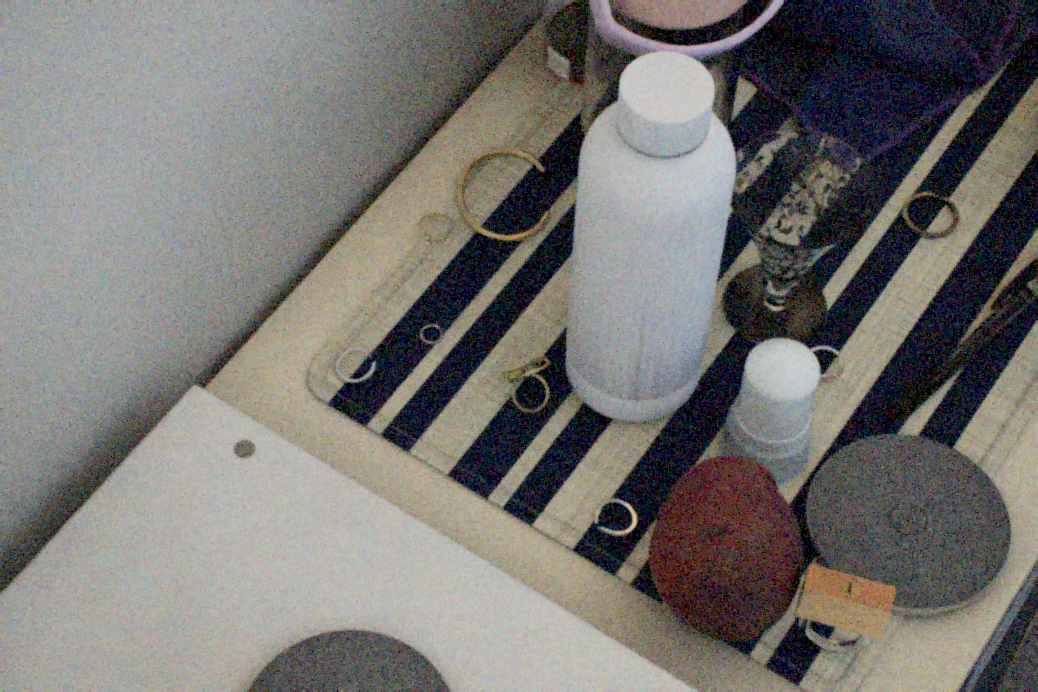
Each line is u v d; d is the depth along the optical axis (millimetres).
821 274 1101
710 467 965
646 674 927
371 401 1051
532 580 998
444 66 1148
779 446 1001
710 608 937
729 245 1111
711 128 906
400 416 1047
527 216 1121
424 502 1022
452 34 1137
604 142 904
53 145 849
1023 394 1059
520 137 1152
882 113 1155
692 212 902
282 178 1043
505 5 1181
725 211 925
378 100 1096
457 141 1154
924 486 1019
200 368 1068
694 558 934
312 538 964
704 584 933
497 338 1075
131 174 913
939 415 1051
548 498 1020
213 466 985
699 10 987
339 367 1060
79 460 1003
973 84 1174
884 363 1069
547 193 1130
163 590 947
